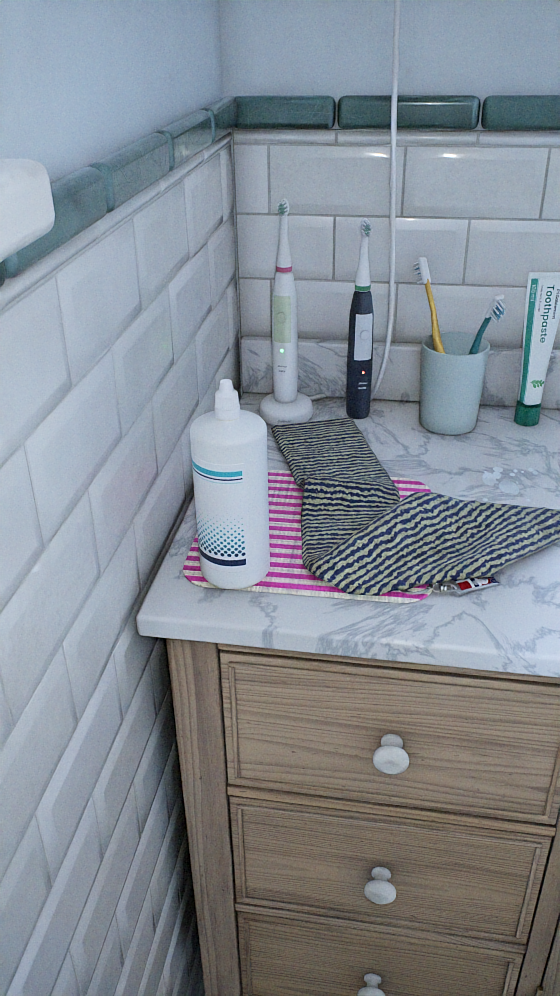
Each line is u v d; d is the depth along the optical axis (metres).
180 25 0.727
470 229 0.919
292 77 0.876
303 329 1.008
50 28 0.480
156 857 0.809
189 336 0.798
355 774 0.761
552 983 0.876
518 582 0.699
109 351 0.592
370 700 0.710
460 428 0.927
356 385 0.949
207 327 0.866
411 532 0.705
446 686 0.686
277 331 0.918
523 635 0.642
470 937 0.861
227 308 0.949
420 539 0.709
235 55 0.874
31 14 0.456
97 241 0.557
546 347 0.907
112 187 0.544
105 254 0.566
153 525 0.721
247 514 0.653
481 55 0.837
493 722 0.700
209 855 0.857
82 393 0.544
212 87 0.850
